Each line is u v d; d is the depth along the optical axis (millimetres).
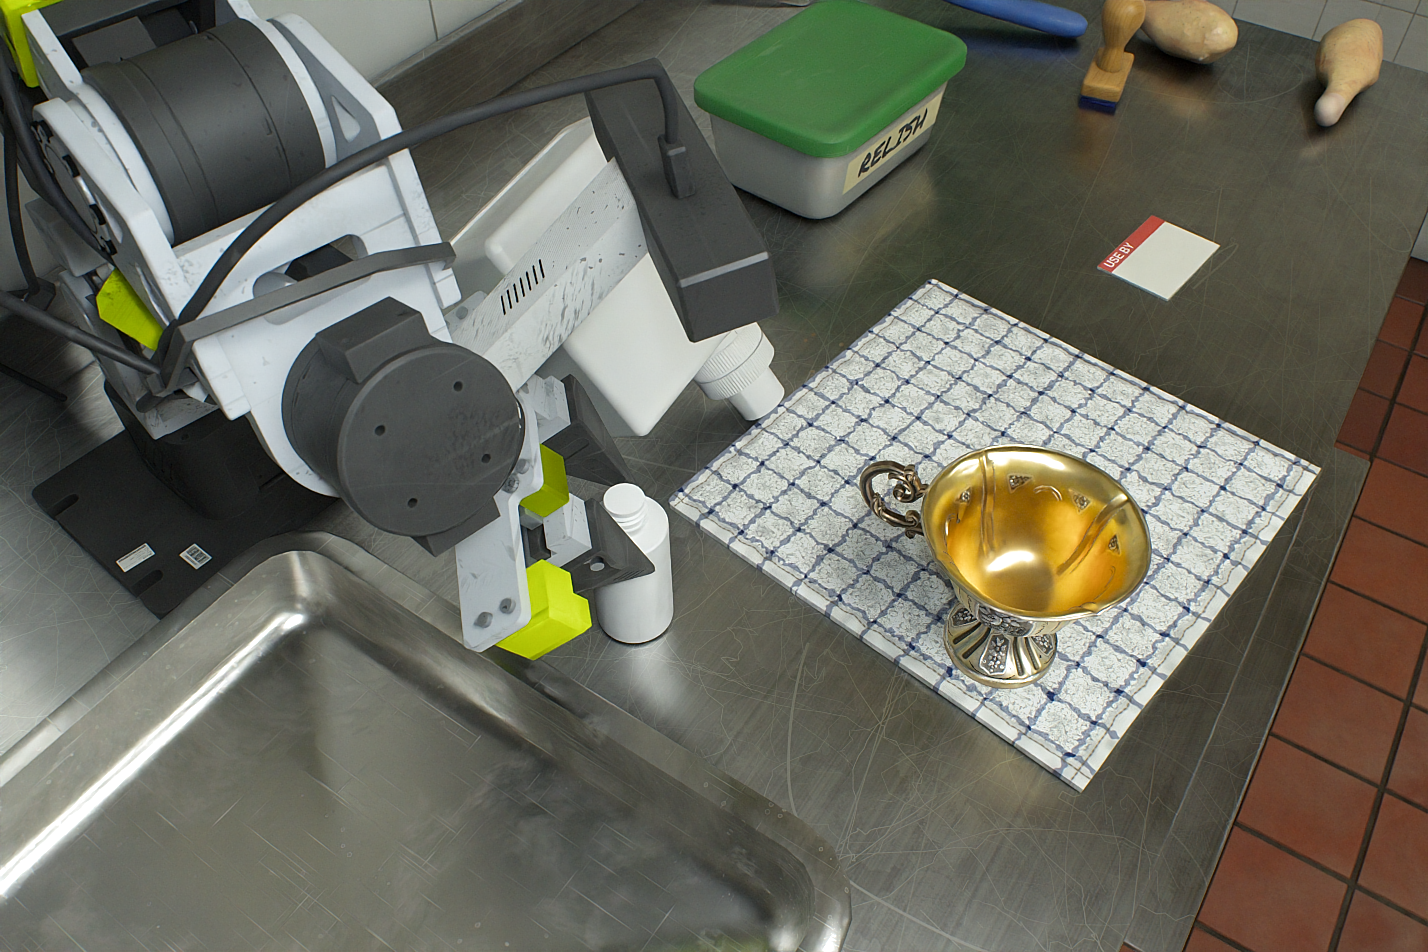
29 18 315
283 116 328
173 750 503
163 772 496
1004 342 679
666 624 543
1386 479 1808
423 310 357
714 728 512
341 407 306
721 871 462
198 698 516
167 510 587
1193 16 887
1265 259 740
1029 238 755
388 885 462
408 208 338
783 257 742
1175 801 486
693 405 650
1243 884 1368
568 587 409
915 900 458
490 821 481
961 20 962
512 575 402
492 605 402
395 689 524
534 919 453
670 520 593
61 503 593
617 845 474
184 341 300
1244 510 591
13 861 461
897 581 561
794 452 619
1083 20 927
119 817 481
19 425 642
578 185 522
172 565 563
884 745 506
